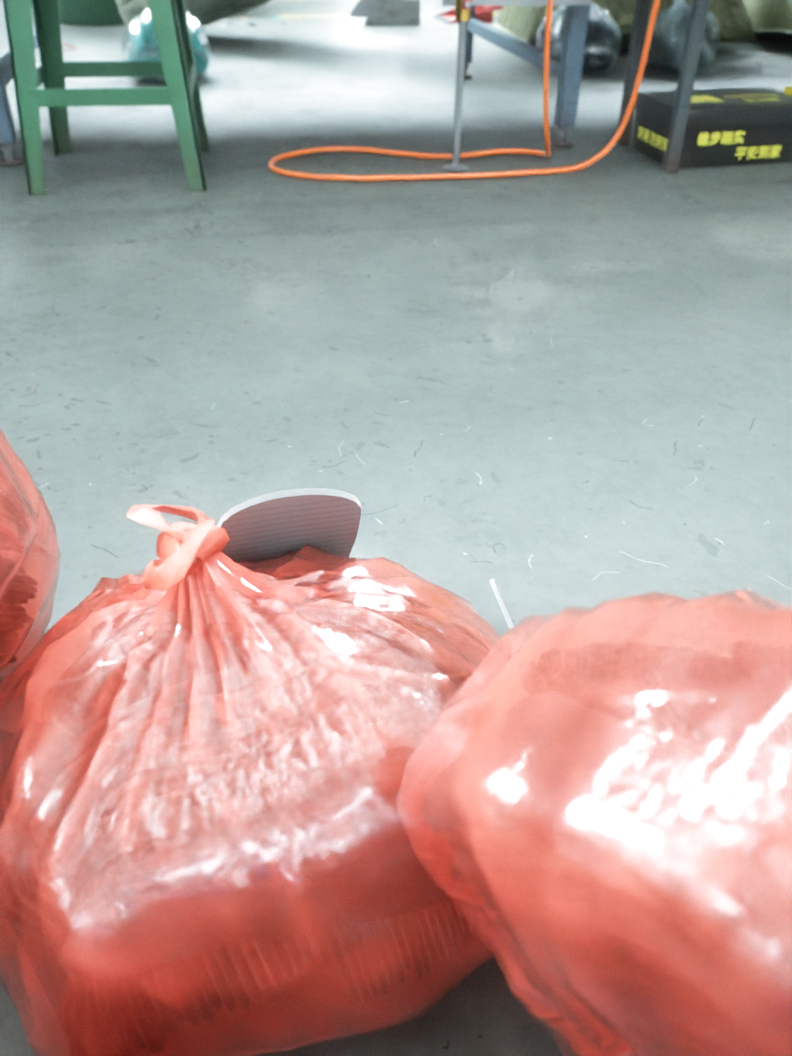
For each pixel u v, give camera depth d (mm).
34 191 1709
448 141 2117
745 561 810
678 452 965
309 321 1239
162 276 1372
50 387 1068
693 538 838
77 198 1698
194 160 1720
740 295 1340
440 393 1069
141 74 1898
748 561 810
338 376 1103
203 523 421
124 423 1000
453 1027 476
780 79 2872
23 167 1873
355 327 1225
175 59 1628
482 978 498
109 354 1145
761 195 1780
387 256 1459
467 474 923
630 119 2084
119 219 1598
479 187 1799
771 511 876
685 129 1862
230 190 1757
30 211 1628
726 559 812
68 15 3650
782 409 1048
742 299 1327
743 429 1008
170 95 1657
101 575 782
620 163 1971
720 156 1945
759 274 1415
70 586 769
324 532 536
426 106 2445
